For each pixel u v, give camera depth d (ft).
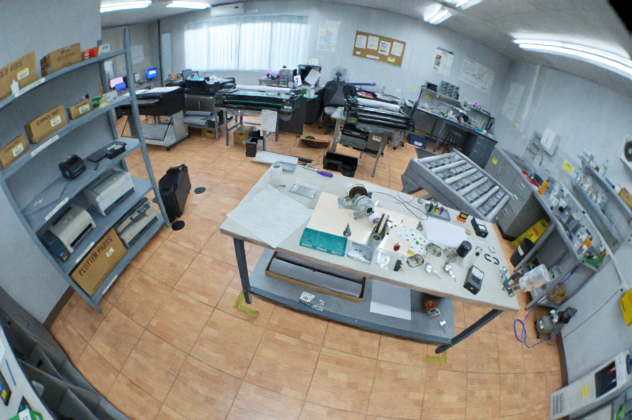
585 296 3.554
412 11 8.784
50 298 3.553
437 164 6.229
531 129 8.007
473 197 5.370
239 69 15.968
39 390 1.177
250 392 3.810
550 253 6.123
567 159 5.317
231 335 4.669
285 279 4.973
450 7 5.698
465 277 3.127
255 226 3.507
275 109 8.936
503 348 4.497
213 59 15.659
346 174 9.842
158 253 5.989
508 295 2.872
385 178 10.268
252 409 3.552
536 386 3.323
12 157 1.659
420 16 9.281
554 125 6.010
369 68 13.719
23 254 2.680
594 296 3.094
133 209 5.451
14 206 1.781
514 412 2.974
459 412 3.396
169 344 4.236
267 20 12.678
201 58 15.747
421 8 7.624
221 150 10.769
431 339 4.198
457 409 3.463
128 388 3.235
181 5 9.365
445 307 4.797
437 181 5.641
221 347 4.430
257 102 9.092
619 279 2.032
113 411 2.540
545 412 2.537
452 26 8.677
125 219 5.242
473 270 3.045
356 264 3.170
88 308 4.266
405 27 10.805
